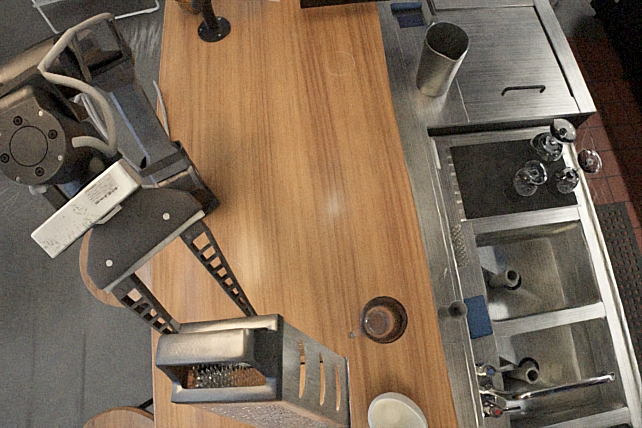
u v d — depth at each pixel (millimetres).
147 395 1730
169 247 856
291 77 987
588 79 2222
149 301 362
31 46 339
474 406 892
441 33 1108
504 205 1184
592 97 2181
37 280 1913
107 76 581
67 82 296
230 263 841
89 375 1760
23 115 269
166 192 356
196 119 956
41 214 2031
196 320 805
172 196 356
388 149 917
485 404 998
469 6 1344
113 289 355
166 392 759
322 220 867
